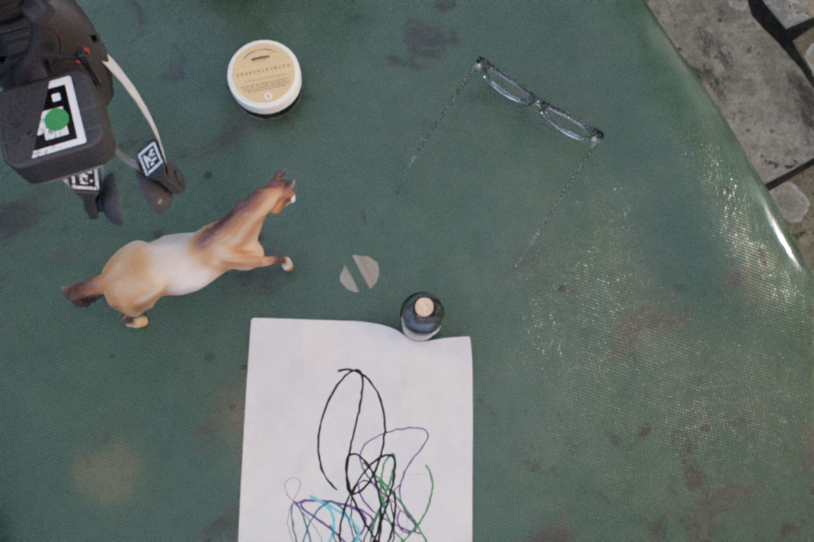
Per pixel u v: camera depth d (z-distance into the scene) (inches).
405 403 32.65
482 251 33.92
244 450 32.18
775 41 67.50
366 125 34.85
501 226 34.13
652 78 35.16
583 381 32.98
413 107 35.04
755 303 33.33
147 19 35.54
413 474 32.14
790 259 33.84
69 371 32.46
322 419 32.45
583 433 32.58
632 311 33.56
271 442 32.25
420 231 34.02
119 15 35.54
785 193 64.91
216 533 31.59
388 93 35.14
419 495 32.00
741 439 32.68
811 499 32.26
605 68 35.33
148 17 35.56
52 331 32.74
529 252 33.95
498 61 35.51
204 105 34.84
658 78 35.16
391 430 32.38
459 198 34.32
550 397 32.80
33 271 33.27
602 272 33.84
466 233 34.04
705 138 34.65
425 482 32.09
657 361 33.20
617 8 35.69
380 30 35.67
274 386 32.68
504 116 35.04
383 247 33.88
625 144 34.71
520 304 33.53
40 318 32.79
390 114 34.96
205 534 31.57
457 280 33.66
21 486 31.37
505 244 33.99
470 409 32.62
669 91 35.03
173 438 32.22
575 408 32.75
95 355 32.73
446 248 33.90
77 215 33.85
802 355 33.26
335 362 32.90
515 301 33.55
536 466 32.28
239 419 32.42
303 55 35.39
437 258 33.82
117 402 32.40
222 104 34.87
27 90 18.63
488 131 34.91
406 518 31.82
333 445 32.28
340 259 33.75
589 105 35.08
